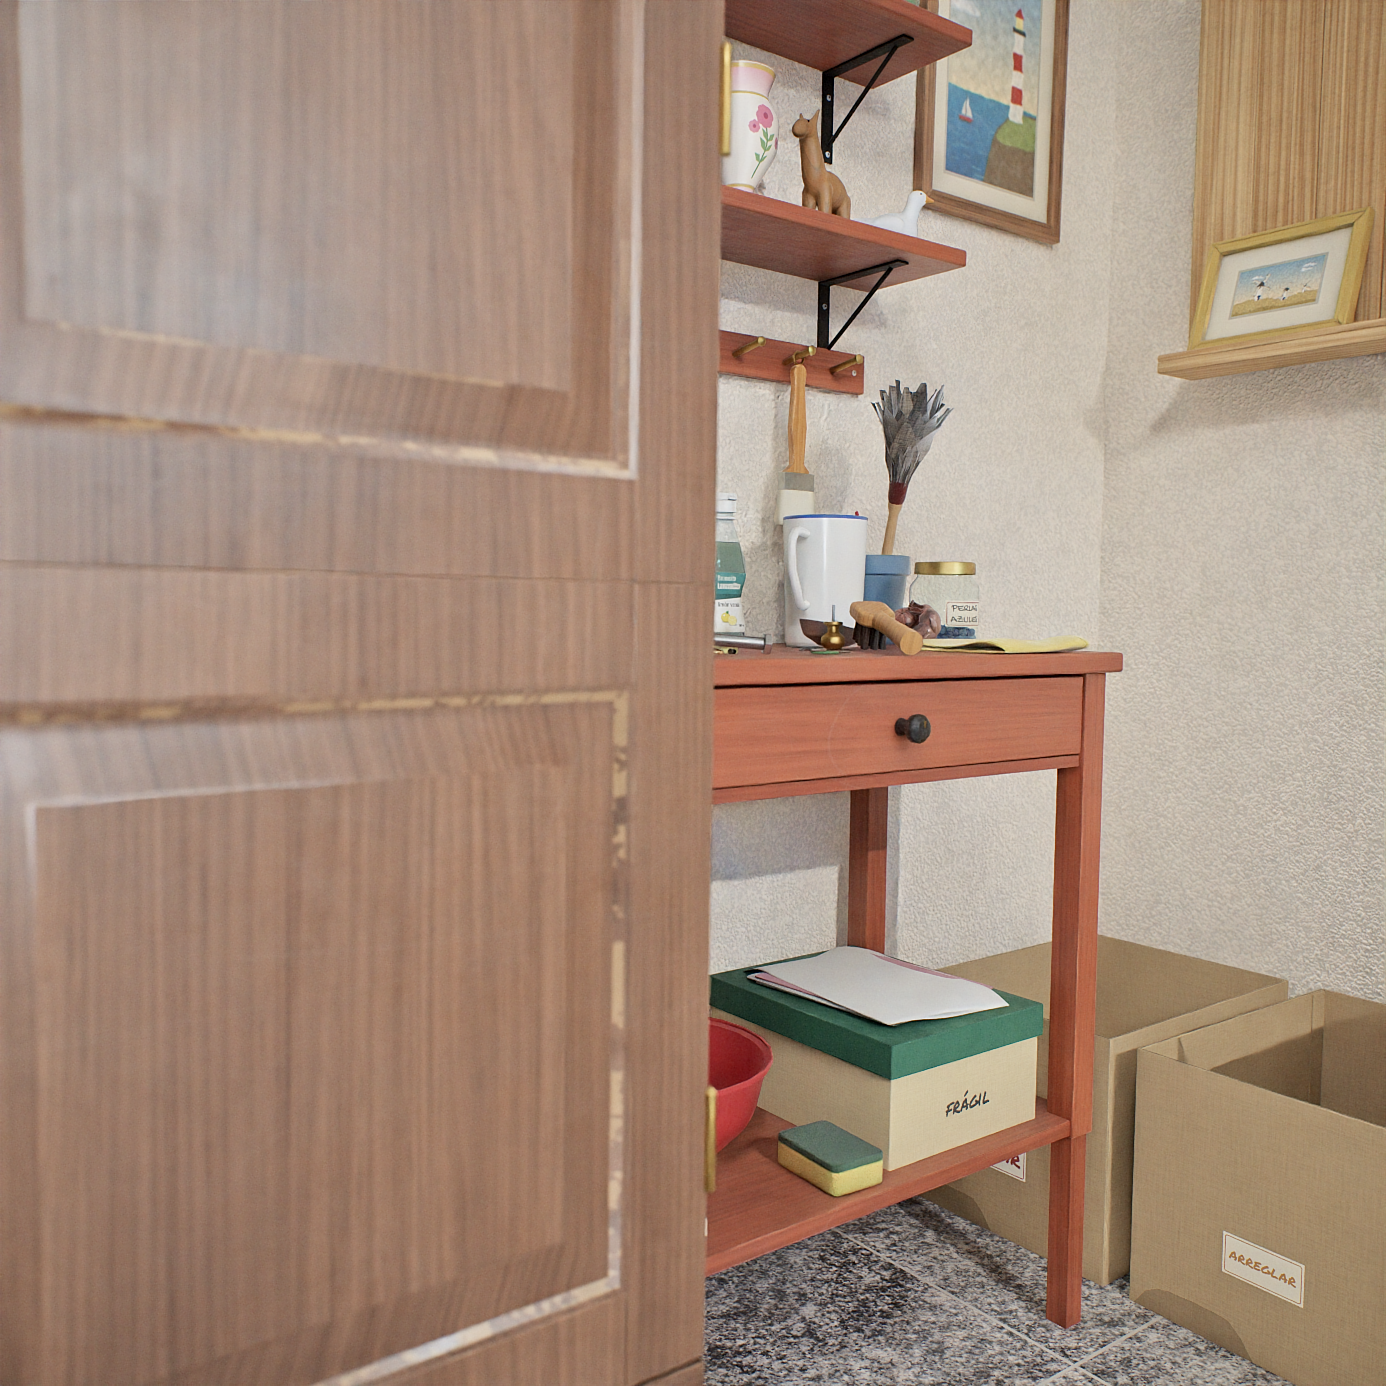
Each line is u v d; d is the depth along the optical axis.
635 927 0.779
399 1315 0.702
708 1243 1.133
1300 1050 1.698
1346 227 1.665
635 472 0.762
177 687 0.608
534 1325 0.752
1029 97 1.845
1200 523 1.890
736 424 1.565
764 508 1.599
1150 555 1.957
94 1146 0.598
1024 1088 1.408
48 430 0.569
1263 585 1.815
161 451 0.598
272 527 0.631
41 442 0.567
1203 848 1.899
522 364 0.712
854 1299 1.491
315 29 0.632
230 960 0.632
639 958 0.782
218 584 0.617
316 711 0.658
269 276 0.625
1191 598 1.904
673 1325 0.815
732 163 1.402
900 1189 1.255
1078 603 1.999
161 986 0.612
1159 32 1.924
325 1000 0.663
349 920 0.668
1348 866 1.731
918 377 1.754
